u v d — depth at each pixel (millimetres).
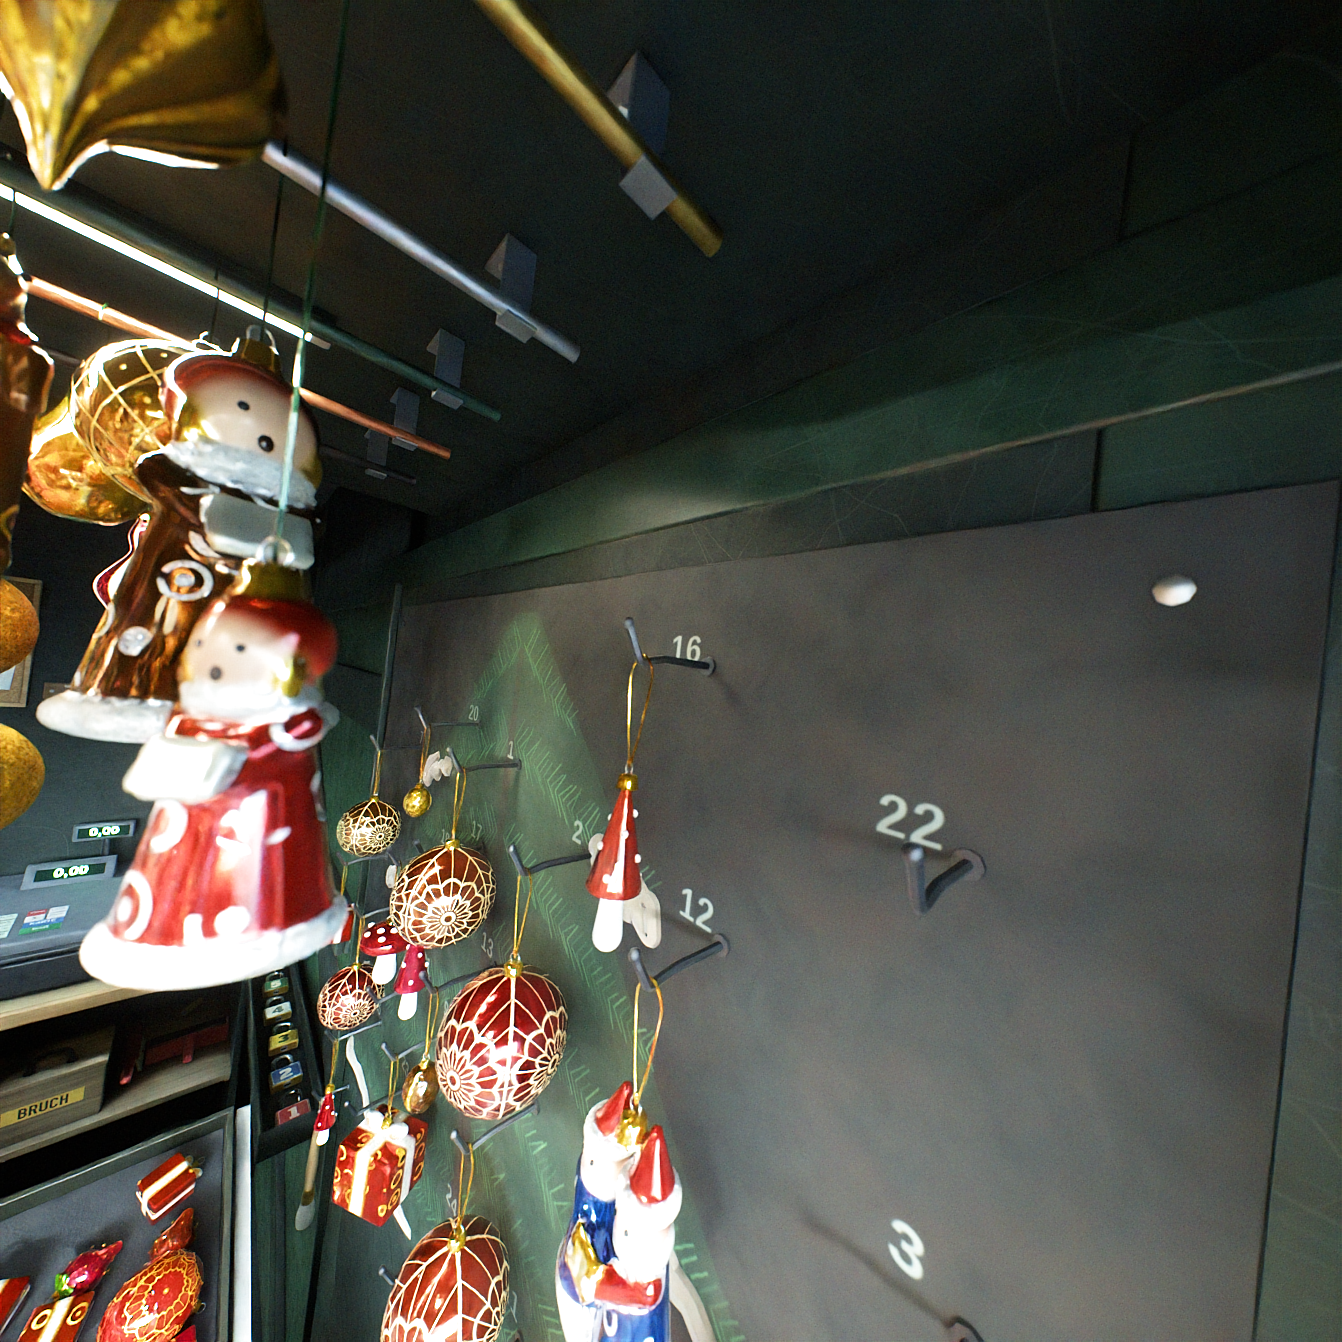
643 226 195
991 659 150
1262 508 113
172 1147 487
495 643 427
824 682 191
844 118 151
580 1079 282
